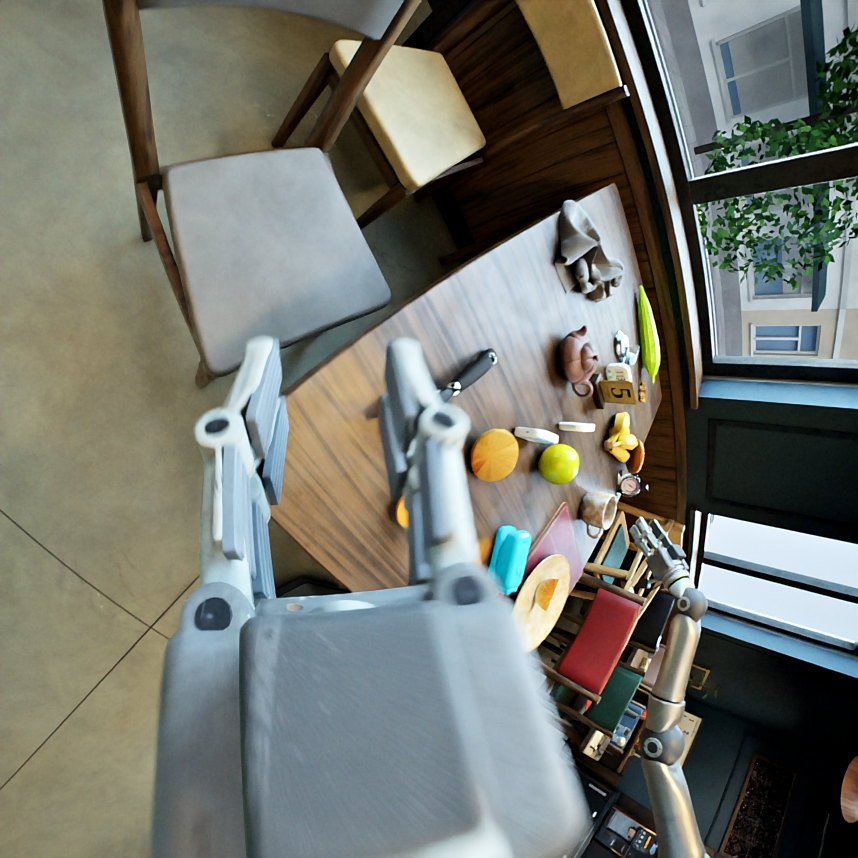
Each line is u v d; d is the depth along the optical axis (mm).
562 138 831
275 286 549
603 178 850
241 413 103
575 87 639
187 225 431
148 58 547
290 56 788
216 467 84
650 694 581
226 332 507
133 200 633
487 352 479
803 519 1064
